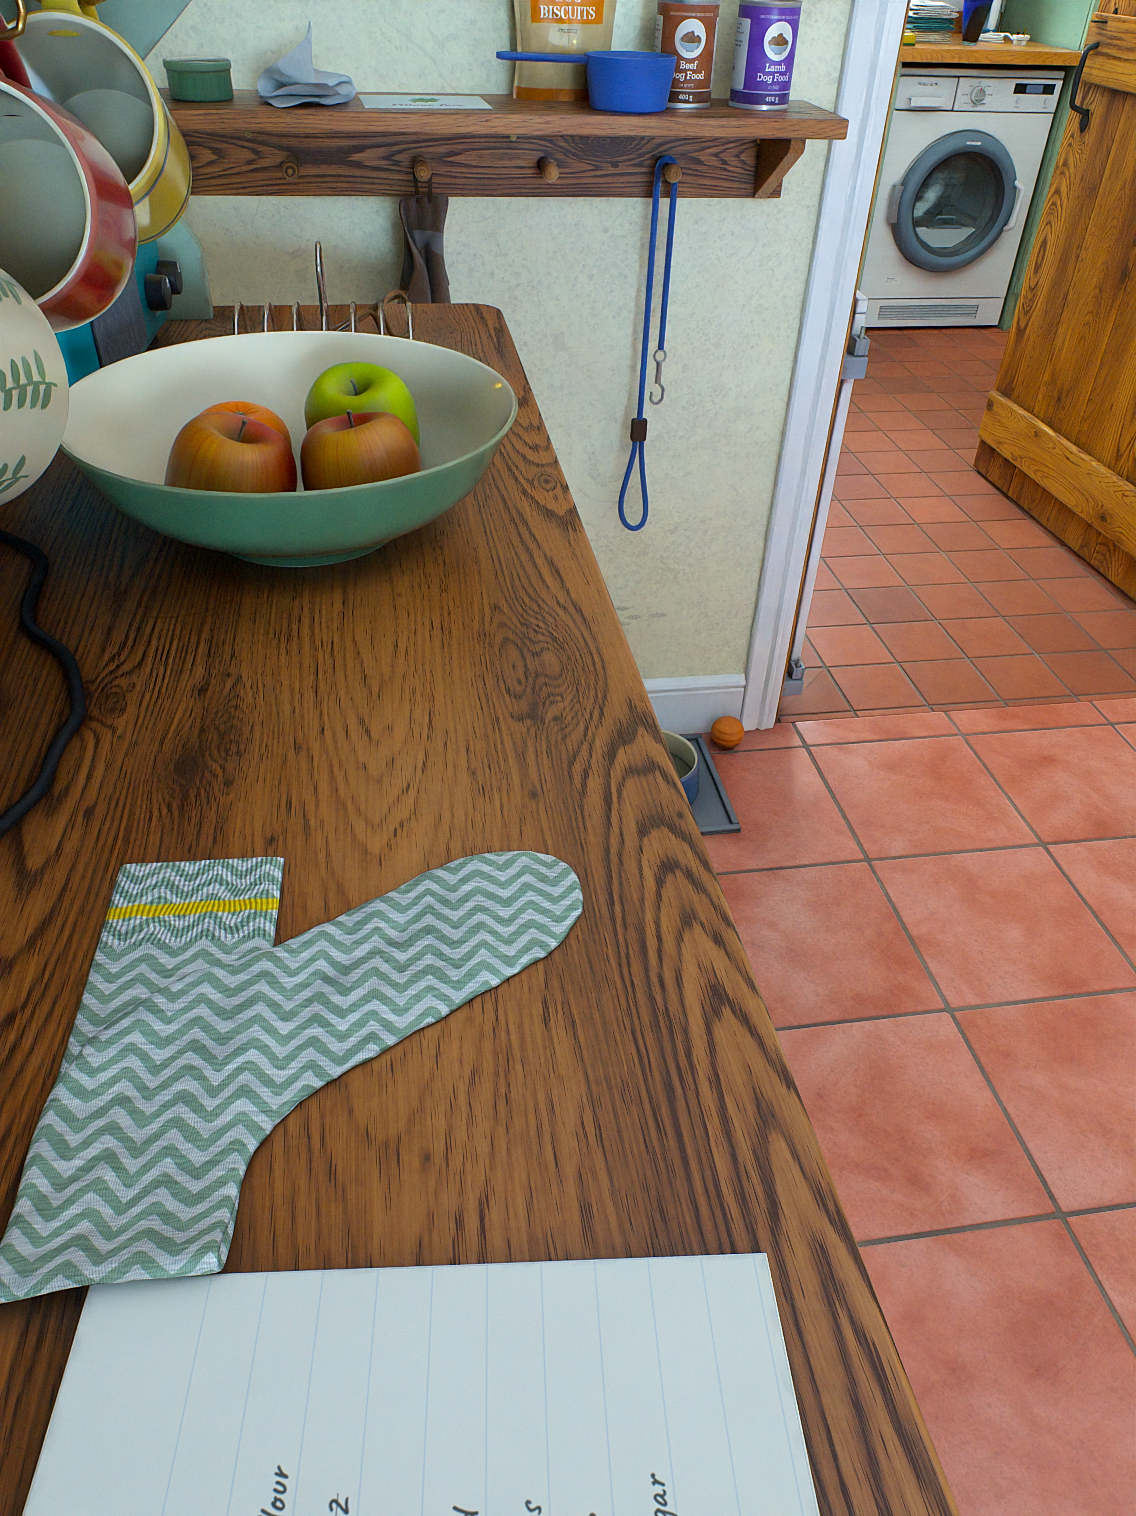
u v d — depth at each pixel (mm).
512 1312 300
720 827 1830
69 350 745
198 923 418
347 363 688
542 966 410
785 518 1802
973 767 2004
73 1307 305
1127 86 2348
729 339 1621
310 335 750
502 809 481
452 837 465
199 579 634
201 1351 289
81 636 581
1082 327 2595
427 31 1328
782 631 1944
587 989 402
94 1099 353
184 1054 368
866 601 2483
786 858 1791
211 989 391
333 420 635
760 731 2070
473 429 705
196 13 1281
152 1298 300
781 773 1970
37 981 396
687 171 1453
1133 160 2381
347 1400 281
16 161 441
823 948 1637
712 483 1761
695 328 1603
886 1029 1520
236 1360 288
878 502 2913
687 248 1532
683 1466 272
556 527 704
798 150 1347
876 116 1452
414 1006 390
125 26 880
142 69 499
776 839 1827
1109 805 1930
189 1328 294
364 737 519
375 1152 347
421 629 599
